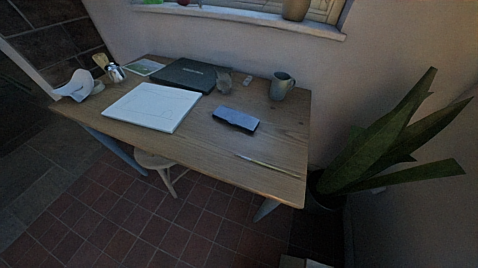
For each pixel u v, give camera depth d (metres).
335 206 0.803
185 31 0.699
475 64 0.395
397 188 0.665
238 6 0.658
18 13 0.531
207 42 0.708
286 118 0.531
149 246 0.806
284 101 0.600
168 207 0.957
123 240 0.810
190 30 0.687
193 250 0.815
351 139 0.569
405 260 0.508
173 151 0.404
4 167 1.001
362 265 0.701
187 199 1.002
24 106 1.495
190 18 0.643
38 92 1.686
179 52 0.805
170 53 0.829
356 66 0.565
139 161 0.667
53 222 0.816
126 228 0.852
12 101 1.544
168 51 0.823
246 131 0.470
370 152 0.396
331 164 0.637
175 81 0.609
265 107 0.564
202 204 0.989
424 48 0.433
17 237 0.735
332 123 0.817
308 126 0.511
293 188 0.359
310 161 1.155
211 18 0.616
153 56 0.816
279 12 0.625
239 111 0.537
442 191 0.464
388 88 0.577
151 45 0.827
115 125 0.451
